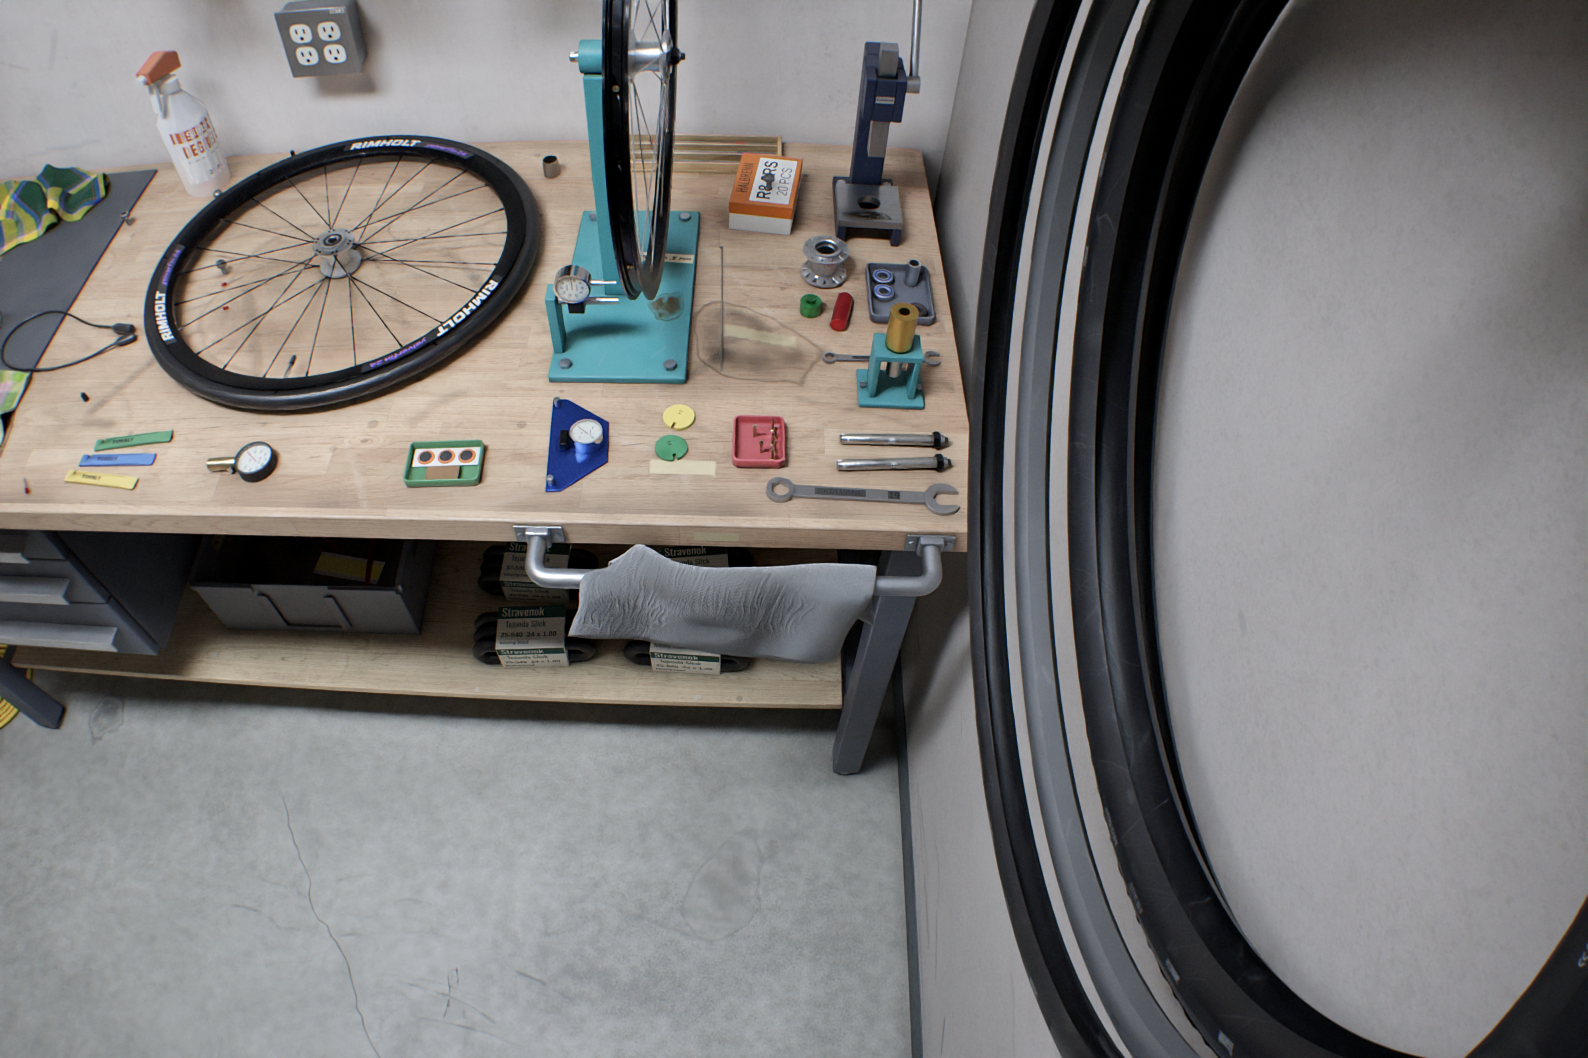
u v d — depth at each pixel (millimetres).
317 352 1227
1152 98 570
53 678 1881
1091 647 624
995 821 582
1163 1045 401
